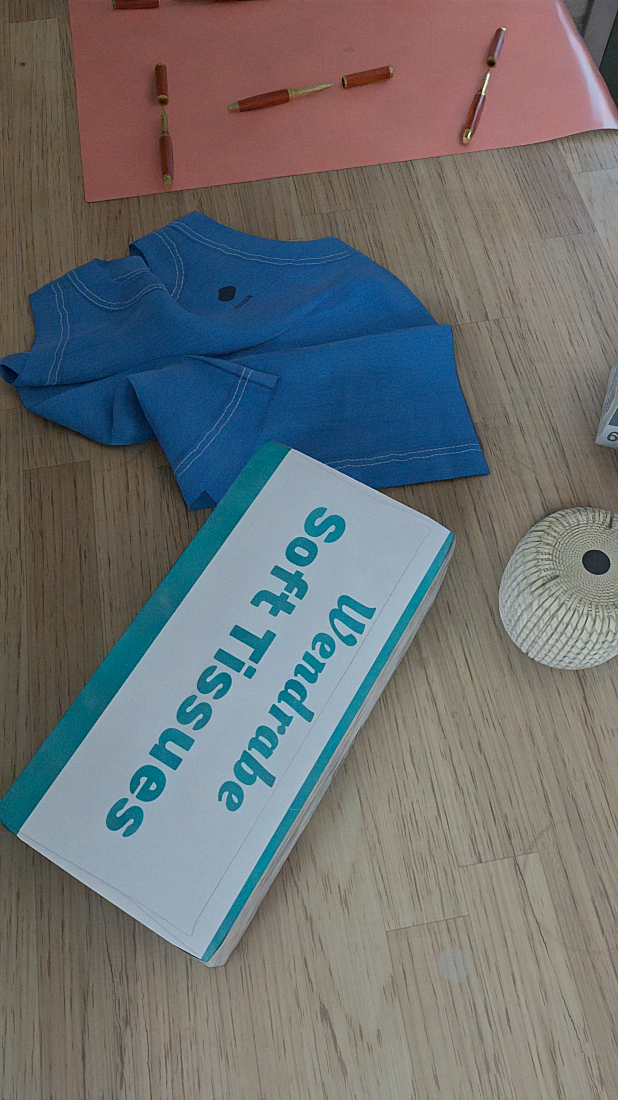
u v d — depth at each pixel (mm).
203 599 405
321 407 537
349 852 421
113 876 350
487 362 556
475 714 451
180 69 690
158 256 595
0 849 423
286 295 575
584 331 566
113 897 347
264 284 584
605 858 418
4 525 505
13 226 614
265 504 428
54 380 539
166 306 546
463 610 478
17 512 508
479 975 396
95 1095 376
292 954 400
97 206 623
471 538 498
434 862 418
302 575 410
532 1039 384
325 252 597
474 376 551
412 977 396
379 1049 383
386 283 574
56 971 398
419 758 441
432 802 431
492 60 690
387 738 446
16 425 537
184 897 346
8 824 360
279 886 414
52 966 399
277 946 402
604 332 566
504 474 517
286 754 372
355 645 394
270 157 643
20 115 668
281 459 440
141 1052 383
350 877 415
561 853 420
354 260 594
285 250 598
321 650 393
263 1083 377
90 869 351
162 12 725
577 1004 390
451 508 507
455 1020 388
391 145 648
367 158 642
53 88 683
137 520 505
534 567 411
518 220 613
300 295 570
